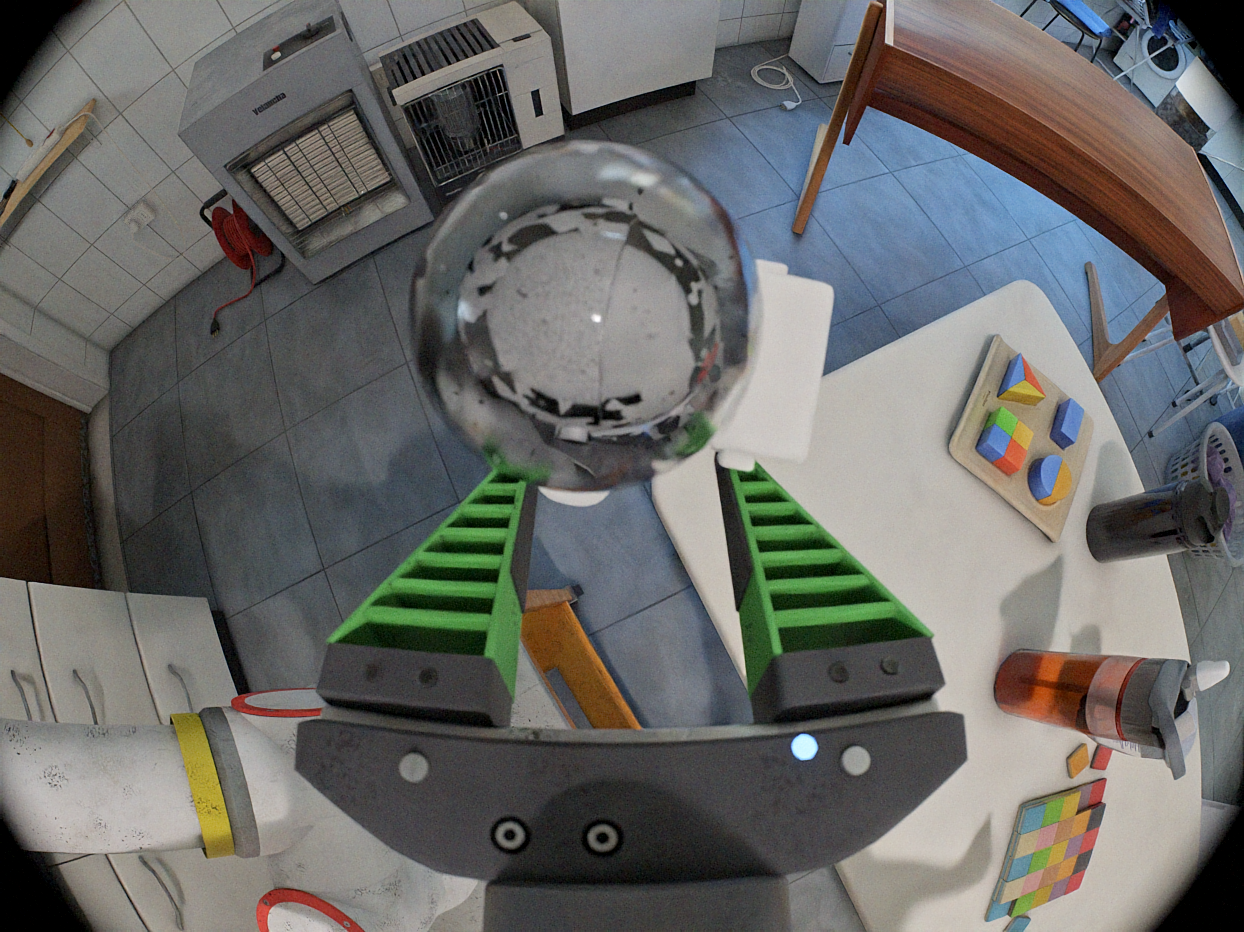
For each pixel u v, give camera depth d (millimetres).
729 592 456
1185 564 1103
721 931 55
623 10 1065
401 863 306
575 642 943
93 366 1296
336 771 80
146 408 1338
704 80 1574
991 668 425
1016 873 343
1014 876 342
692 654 1138
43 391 1091
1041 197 1457
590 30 1097
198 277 1453
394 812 75
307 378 1329
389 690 95
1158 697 205
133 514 1248
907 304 1335
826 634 116
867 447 483
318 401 1310
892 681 95
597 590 1178
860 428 488
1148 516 350
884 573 454
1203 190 640
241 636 1158
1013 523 459
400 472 1256
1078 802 357
